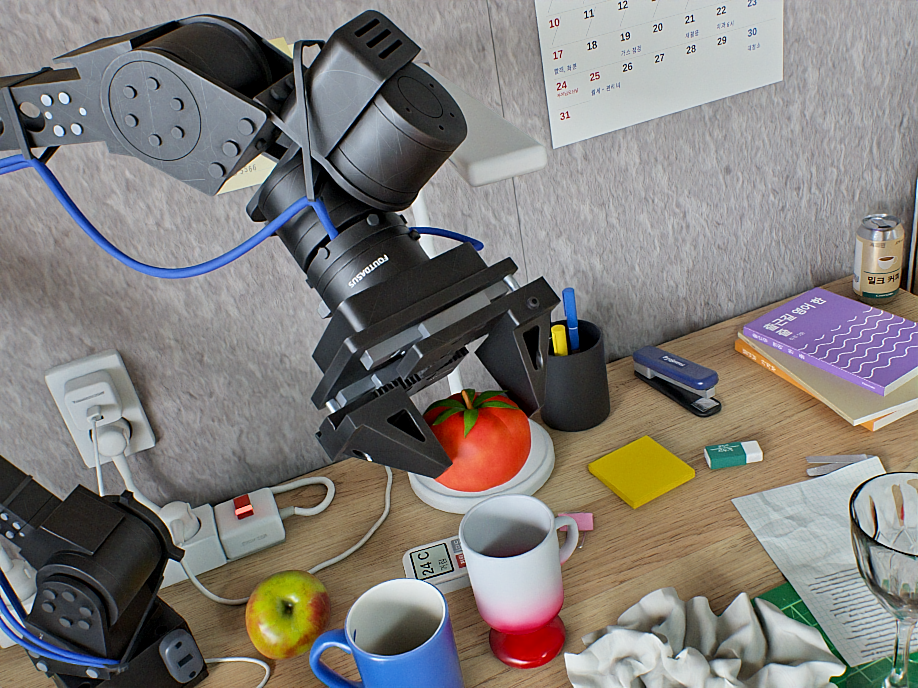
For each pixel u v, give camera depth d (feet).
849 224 3.847
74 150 2.611
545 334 1.477
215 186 1.424
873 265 3.539
